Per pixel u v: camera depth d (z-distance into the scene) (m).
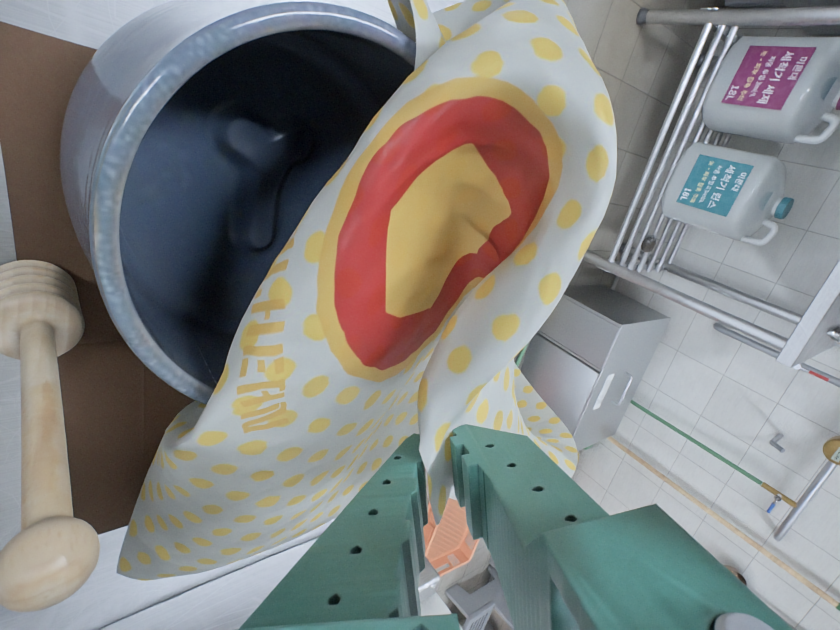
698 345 1.970
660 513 0.061
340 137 0.165
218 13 0.095
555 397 1.932
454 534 2.419
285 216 0.169
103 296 0.094
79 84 0.110
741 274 1.831
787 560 1.796
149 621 0.221
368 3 0.165
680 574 0.052
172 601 0.231
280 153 0.153
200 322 0.153
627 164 1.860
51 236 0.139
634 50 1.575
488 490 0.092
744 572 1.908
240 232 0.160
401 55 0.109
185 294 0.152
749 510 1.875
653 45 1.624
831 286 1.170
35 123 0.127
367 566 0.071
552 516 0.077
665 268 1.982
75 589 0.072
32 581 0.067
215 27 0.085
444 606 0.285
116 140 0.083
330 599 0.066
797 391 1.726
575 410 1.863
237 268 0.165
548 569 0.058
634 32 1.534
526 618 0.073
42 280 0.131
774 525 1.816
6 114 0.123
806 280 1.682
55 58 0.124
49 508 0.077
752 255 1.799
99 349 0.161
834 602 1.664
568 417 1.891
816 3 1.390
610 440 2.253
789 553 1.789
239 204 0.157
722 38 1.508
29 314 0.123
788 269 1.718
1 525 0.169
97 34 0.126
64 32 0.123
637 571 0.053
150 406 0.182
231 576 0.249
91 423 0.171
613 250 1.638
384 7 0.169
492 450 0.102
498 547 0.090
